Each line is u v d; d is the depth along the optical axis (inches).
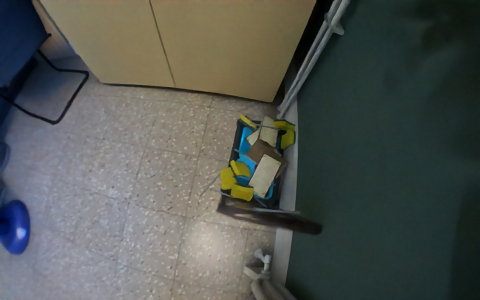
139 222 28.89
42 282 22.78
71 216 28.33
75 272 24.72
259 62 25.21
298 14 16.42
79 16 18.30
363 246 10.00
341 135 15.78
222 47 23.73
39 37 22.57
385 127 9.87
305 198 21.80
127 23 20.51
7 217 23.34
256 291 16.94
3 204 27.29
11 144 33.08
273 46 21.83
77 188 30.28
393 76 8.92
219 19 19.31
